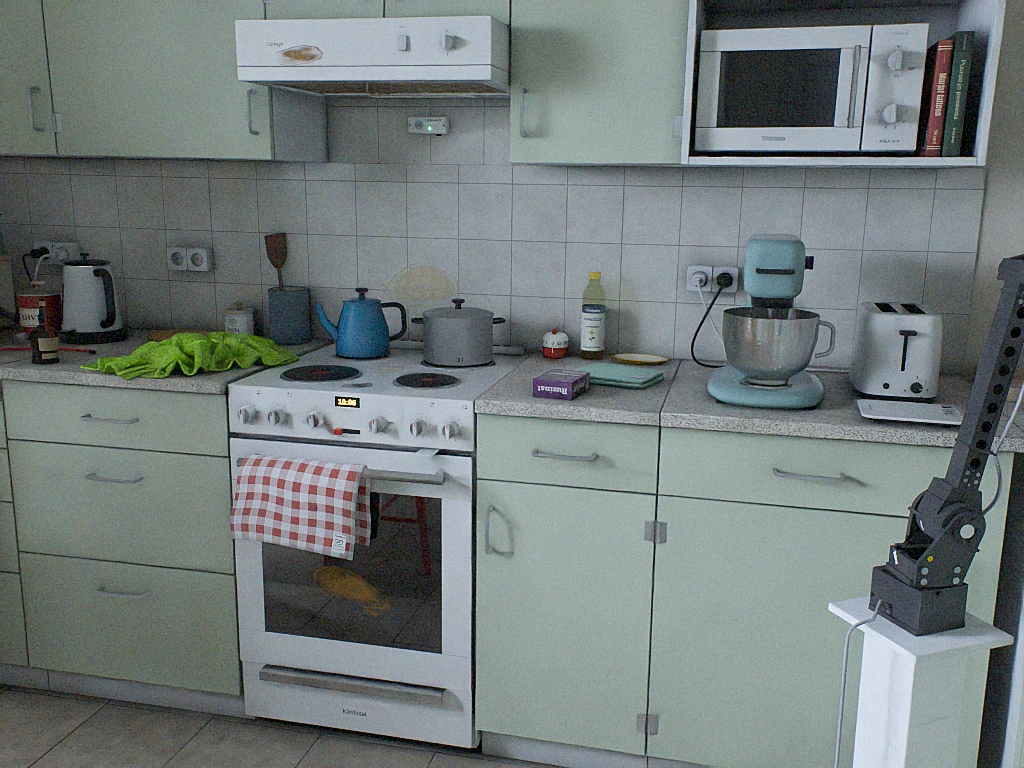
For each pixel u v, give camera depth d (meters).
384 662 2.243
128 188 2.813
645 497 2.020
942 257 2.340
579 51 2.125
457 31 2.028
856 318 2.224
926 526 1.382
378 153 2.615
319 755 2.305
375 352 2.495
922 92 2.061
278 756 2.299
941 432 1.837
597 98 2.137
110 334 2.656
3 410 2.357
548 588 2.116
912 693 1.364
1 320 2.817
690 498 2.000
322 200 2.681
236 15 2.292
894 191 2.334
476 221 2.591
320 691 2.313
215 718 2.457
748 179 2.406
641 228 2.492
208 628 2.348
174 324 2.871
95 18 2.377
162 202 2.797
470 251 2.612
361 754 2.310
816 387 2.054
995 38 1.874
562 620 2.124
